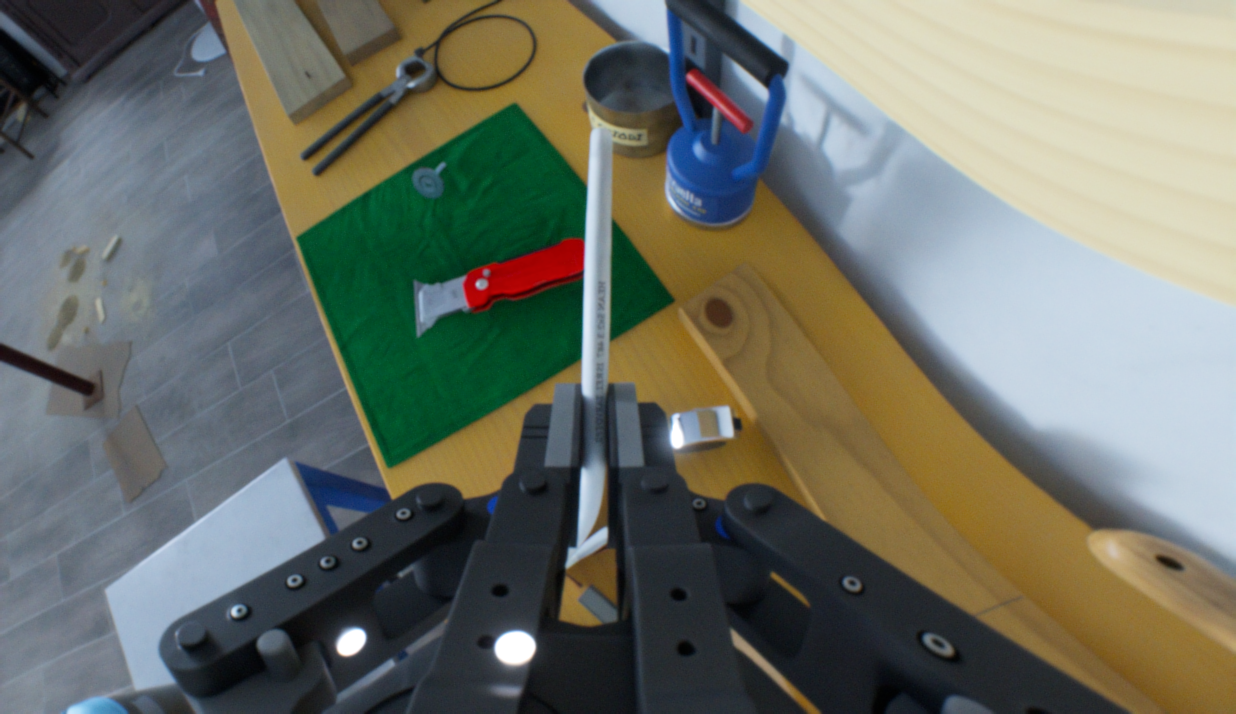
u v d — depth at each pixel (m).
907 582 0.063
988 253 0.293
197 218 2.033
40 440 1.905
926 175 0.309
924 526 0.318
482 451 0.483
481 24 0.701
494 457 0.478
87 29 2.776
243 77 0.842
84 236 2.304
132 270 2.063
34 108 2.981
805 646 0.070
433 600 0.101
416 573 0.103
